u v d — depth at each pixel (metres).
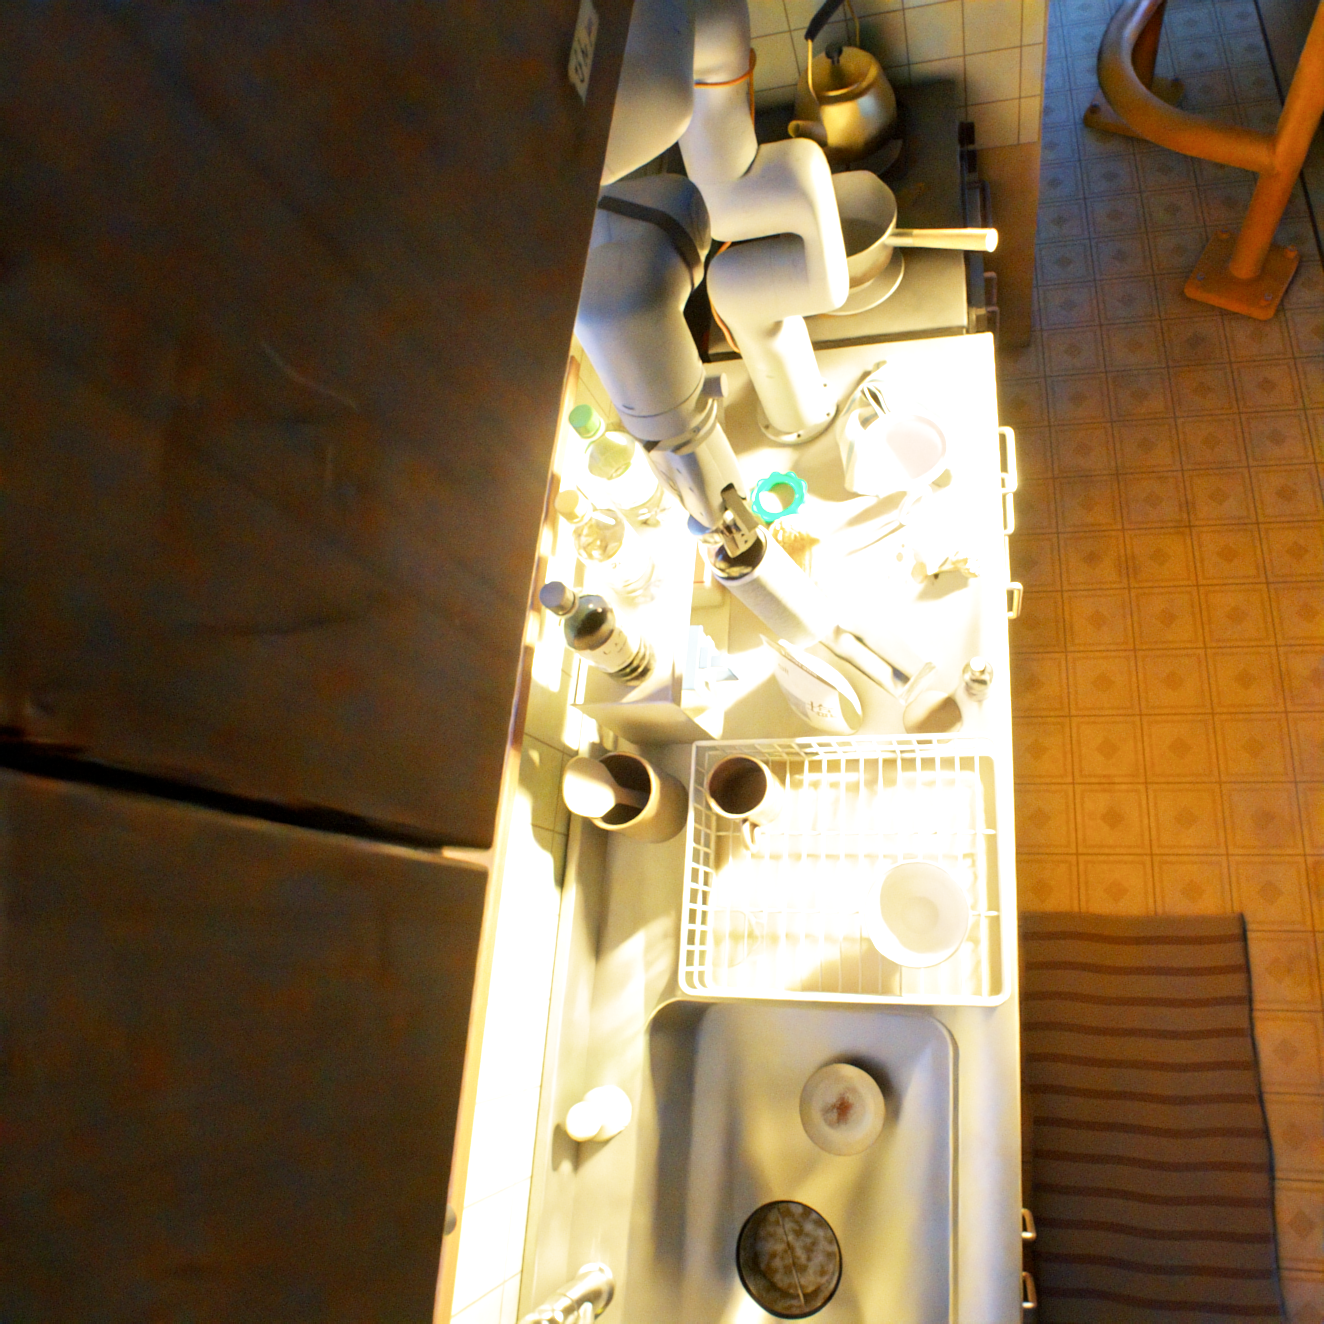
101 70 0.135
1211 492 1.913
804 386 1.167
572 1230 0.978
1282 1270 1.426
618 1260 0.956
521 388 0.276
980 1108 0.924
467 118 0.245
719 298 1.005
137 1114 0.139
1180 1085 1.552
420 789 0.221
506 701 0.264
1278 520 1.856
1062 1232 1.515
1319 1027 1.533
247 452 0.167
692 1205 1.121
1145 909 1.671
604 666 0.922
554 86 0.299
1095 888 1.706
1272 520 1.860
